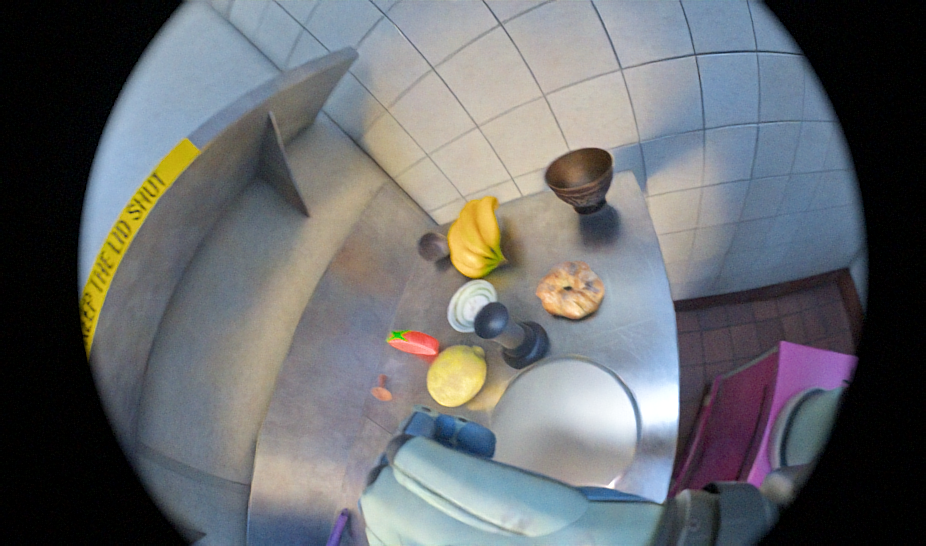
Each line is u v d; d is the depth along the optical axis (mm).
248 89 253
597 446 134
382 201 541
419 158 527
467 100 376
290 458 255
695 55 152
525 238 421
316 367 358
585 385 171
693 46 141
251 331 287
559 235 376
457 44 279
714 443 290
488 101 370
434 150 499
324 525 233
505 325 222
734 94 155
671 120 273
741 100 153
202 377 186
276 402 275
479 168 519
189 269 197
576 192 300
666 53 178
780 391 131
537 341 277
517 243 426
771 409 131
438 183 588
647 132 317
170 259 132
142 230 61
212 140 114
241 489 155
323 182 438
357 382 421
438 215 702
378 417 375
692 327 725
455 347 298
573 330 274
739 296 563
